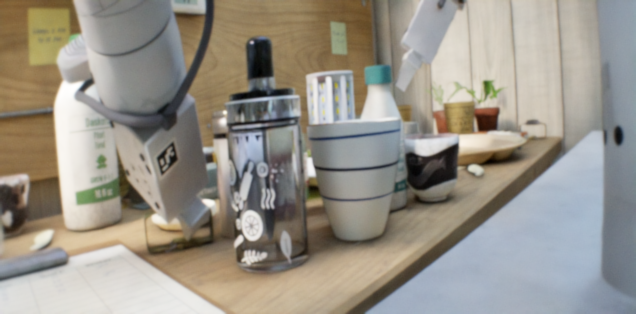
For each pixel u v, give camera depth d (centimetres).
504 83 124.0
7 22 60.0
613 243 20.4
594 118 108.0
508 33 121.6
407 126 101.2
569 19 109.7
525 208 37.8
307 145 121.8
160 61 30.7
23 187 54.5
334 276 34.3
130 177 40.8
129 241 48.8
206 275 36.7
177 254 43.0
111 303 30.1
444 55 135.4
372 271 34.5
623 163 19.3
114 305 29.7
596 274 22.3
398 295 24.0
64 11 67.8
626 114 18.9
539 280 23.1
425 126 142.0
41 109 64.7
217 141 47.3
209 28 31.4
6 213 52.2
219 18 95.4
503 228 33.2
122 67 29.2
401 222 47.4
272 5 108.4
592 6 105.2
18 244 49.4
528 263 25.7
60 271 37.3
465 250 29.6
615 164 20.0
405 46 71.8
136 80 30.0
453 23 132.4
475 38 128.3
